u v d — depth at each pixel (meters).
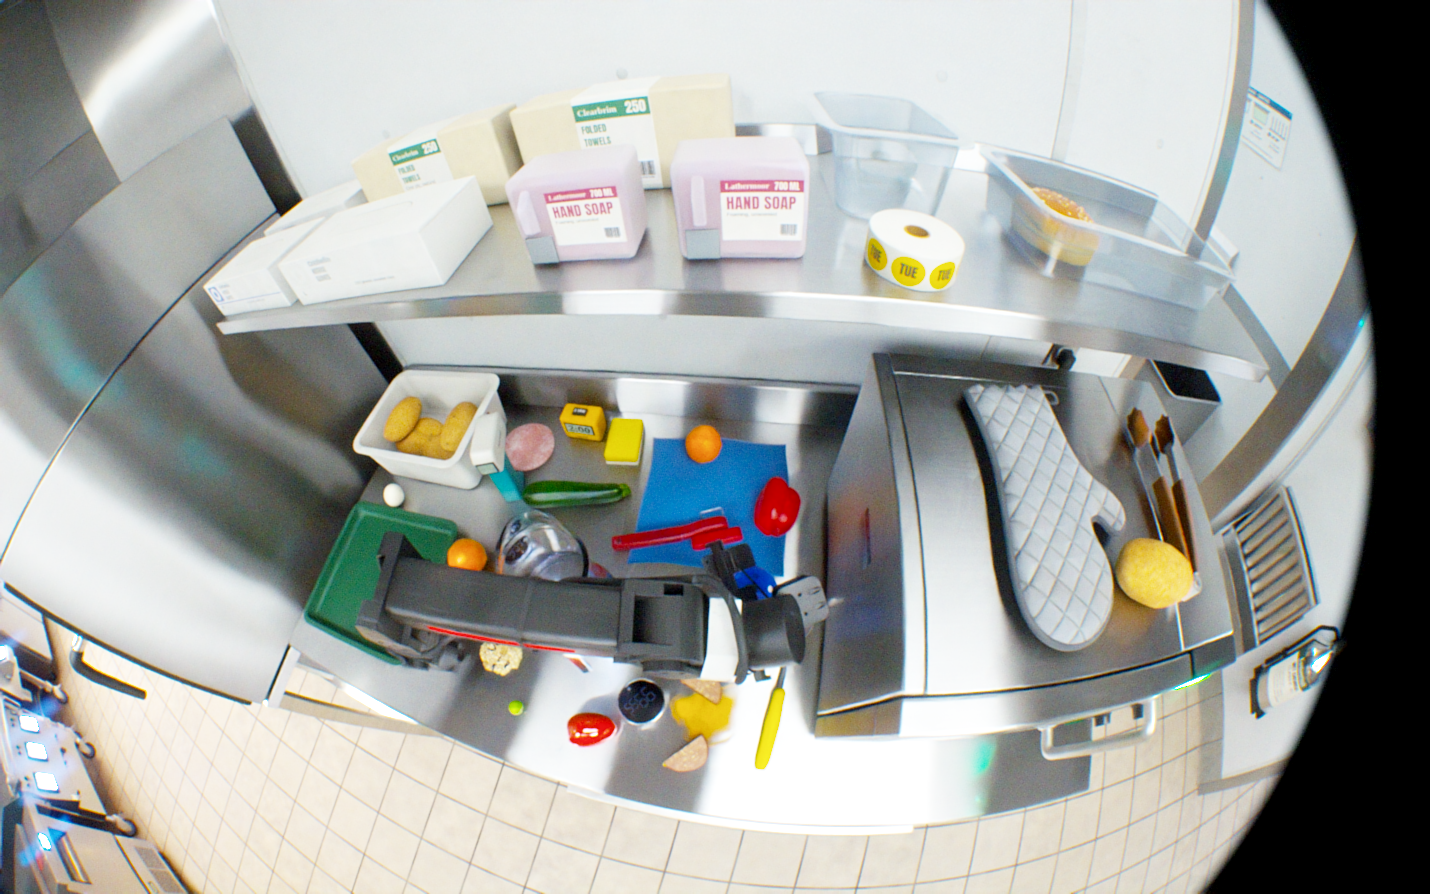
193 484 0.568
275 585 0.726
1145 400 0.309
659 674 0.310
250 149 0.655
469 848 0.984
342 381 0.910
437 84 0.525
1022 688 0.219
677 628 0.301
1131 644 0.174
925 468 0.369
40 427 0.296
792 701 0.509
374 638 0.332
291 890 0.784
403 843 0.993
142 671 1.494
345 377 0.918
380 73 0.518
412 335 0.994
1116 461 0.288
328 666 0.659
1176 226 0.263
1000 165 0.377
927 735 0.222
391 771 1.193
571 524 0.784
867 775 0.404
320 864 0.896
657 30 0.418
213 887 0.684
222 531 0.620
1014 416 0.345
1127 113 0.223
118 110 0.569
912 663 0.262
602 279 0.357
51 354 0.311
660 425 0.892
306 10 0.431
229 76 0.522
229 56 0.486
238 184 0.591
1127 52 0.167
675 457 0.833
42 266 0.275
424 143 0.478
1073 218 0.232
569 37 0.447
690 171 0.299
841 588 0.507
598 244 0.366
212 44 0.463
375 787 1.147
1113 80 0.208
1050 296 0.241
